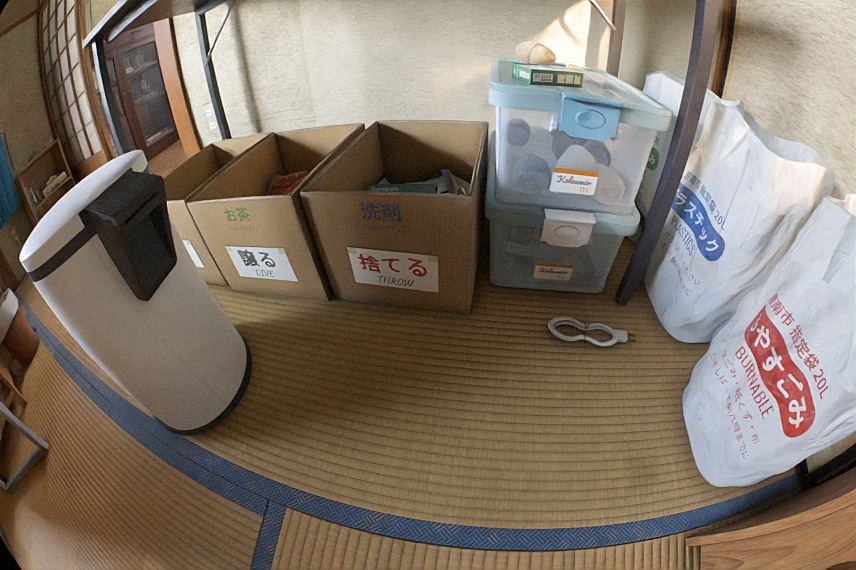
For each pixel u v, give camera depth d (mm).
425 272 567
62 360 453
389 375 535
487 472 413
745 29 434
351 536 337
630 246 781
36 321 534
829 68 208
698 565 245
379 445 444
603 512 350
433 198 464
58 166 976
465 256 530
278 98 886
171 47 687
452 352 569
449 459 429
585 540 323
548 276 640
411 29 724
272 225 527
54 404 344
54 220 158
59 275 168
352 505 372
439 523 358
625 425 448
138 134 1576
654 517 328
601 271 682
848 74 160
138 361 291
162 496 313
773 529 145
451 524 357
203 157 788
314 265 586
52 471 208
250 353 555
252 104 899
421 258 546
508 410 486
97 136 946
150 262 283
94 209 186
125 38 1050
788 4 234
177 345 348
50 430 284
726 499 312
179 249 368
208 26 671
